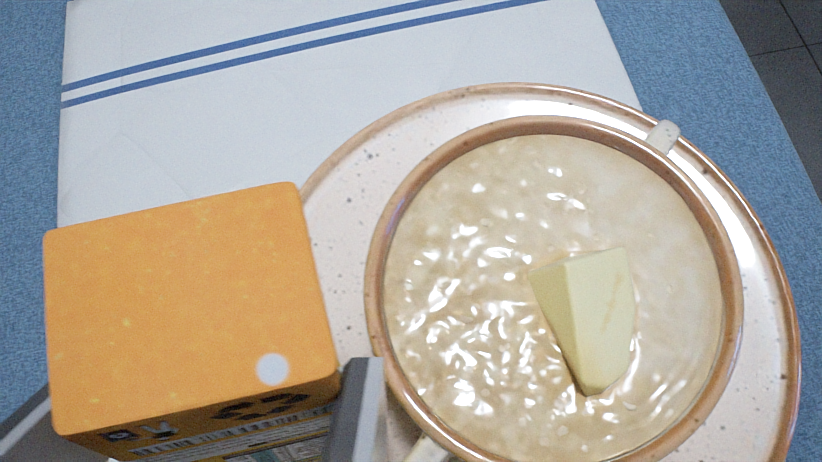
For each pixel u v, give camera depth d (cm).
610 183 19.8
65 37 30.1
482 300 18.5
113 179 26.7
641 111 24.8
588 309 17.3
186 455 14.3
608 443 17.0
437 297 18.7
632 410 17.2
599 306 17.5
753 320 21.9
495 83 25.6
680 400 17.3
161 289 11.8
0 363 24.2
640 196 19.6
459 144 20.2
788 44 139.3
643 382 17.5
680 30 28.8
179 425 11.6
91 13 30.5
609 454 17.0
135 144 27.4
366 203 24.6
